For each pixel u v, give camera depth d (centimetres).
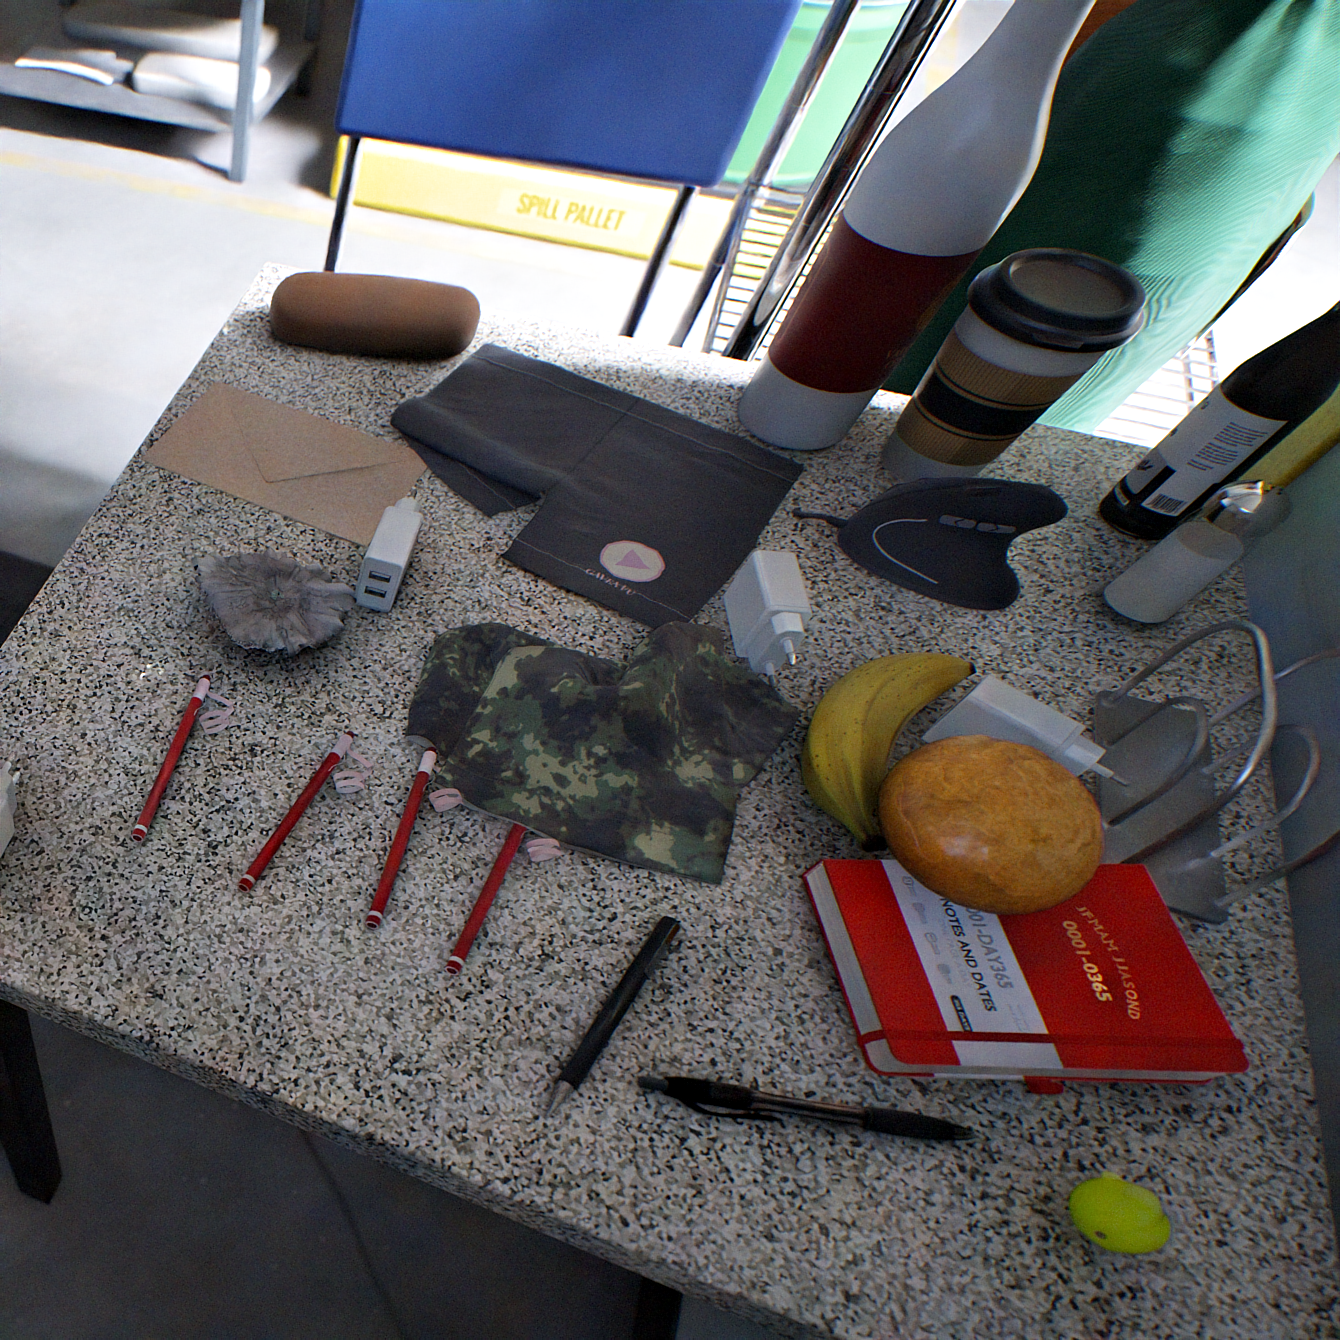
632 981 49.3
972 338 60.8
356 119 109.4
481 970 50.9
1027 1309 42.1
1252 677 58.7
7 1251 115.4
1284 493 54.0
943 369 63.1
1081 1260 42.9
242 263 219.8
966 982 47.5
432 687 59.2
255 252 221.9
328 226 226.2
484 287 211.6
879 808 49.6
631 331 115.8
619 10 95.4
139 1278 113.4
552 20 97.7
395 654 62.0
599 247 215.5
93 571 66.8
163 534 68.3
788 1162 45.5
